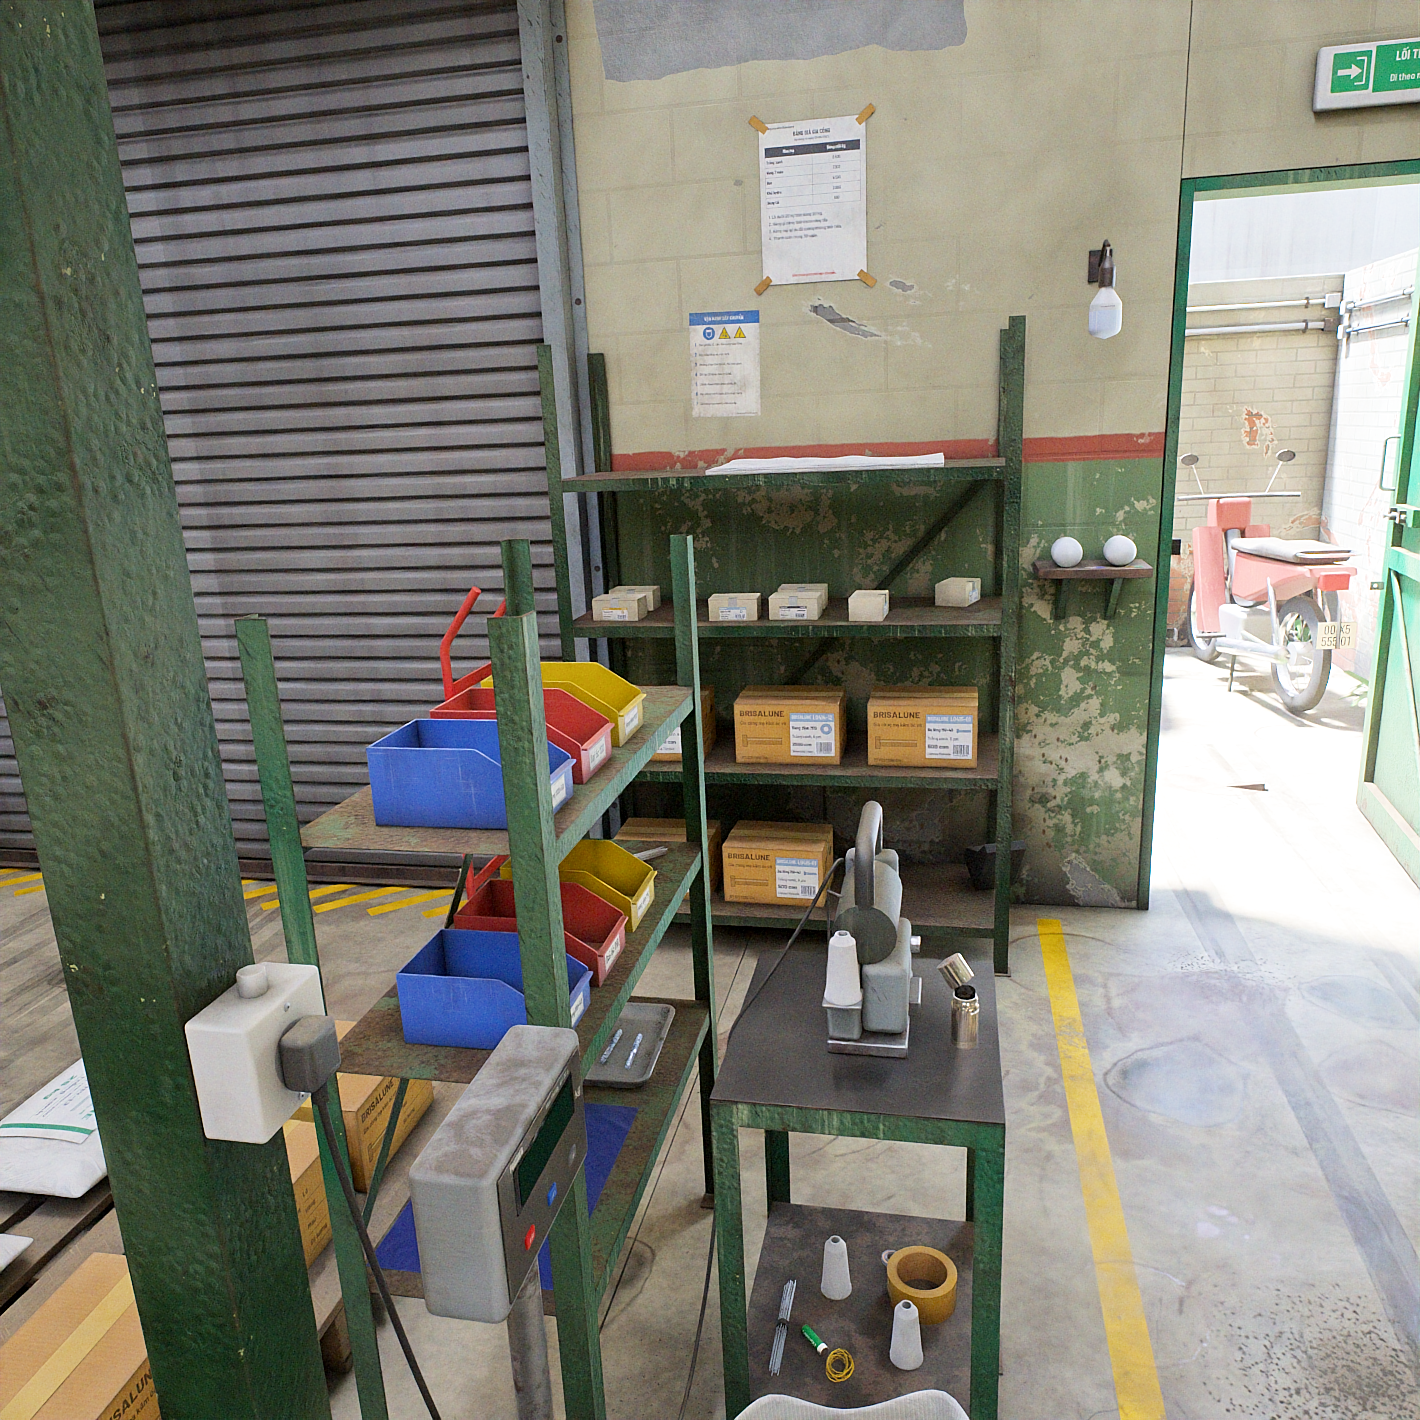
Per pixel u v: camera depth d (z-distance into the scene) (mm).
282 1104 711
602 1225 1546
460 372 3373
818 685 3282
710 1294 2000
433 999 1388
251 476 3594
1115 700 3281
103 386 616
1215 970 3050
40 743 649
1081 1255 2052
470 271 3286
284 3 3190
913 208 3039
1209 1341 1852
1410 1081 2523
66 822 661
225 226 3389
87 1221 2070
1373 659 4038
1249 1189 2203
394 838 1293
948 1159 2331
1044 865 3460
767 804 3594
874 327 3141
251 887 3915
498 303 3282
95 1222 2257
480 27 3088
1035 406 3110
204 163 3352
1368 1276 1973
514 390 3342
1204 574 6163
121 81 3345
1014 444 2702
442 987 1380
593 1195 1606
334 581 3634
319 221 3327
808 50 2989
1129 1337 1867
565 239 3232
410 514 3517
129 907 668
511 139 3151
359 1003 3081
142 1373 1509
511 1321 1119
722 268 3183
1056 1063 2653
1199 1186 2217
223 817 723
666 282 3224
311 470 3546
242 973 708
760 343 3216
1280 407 6555
